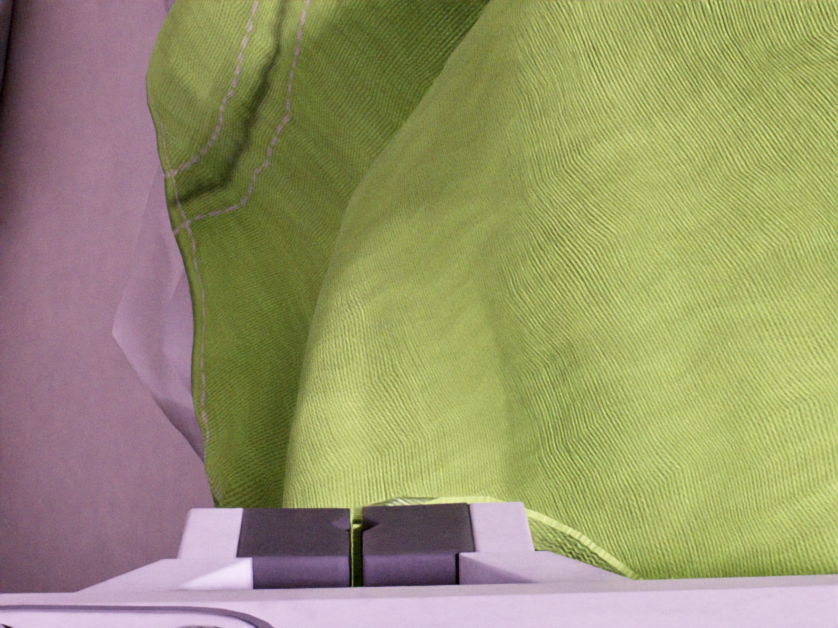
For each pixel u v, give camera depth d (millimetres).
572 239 256
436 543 197
